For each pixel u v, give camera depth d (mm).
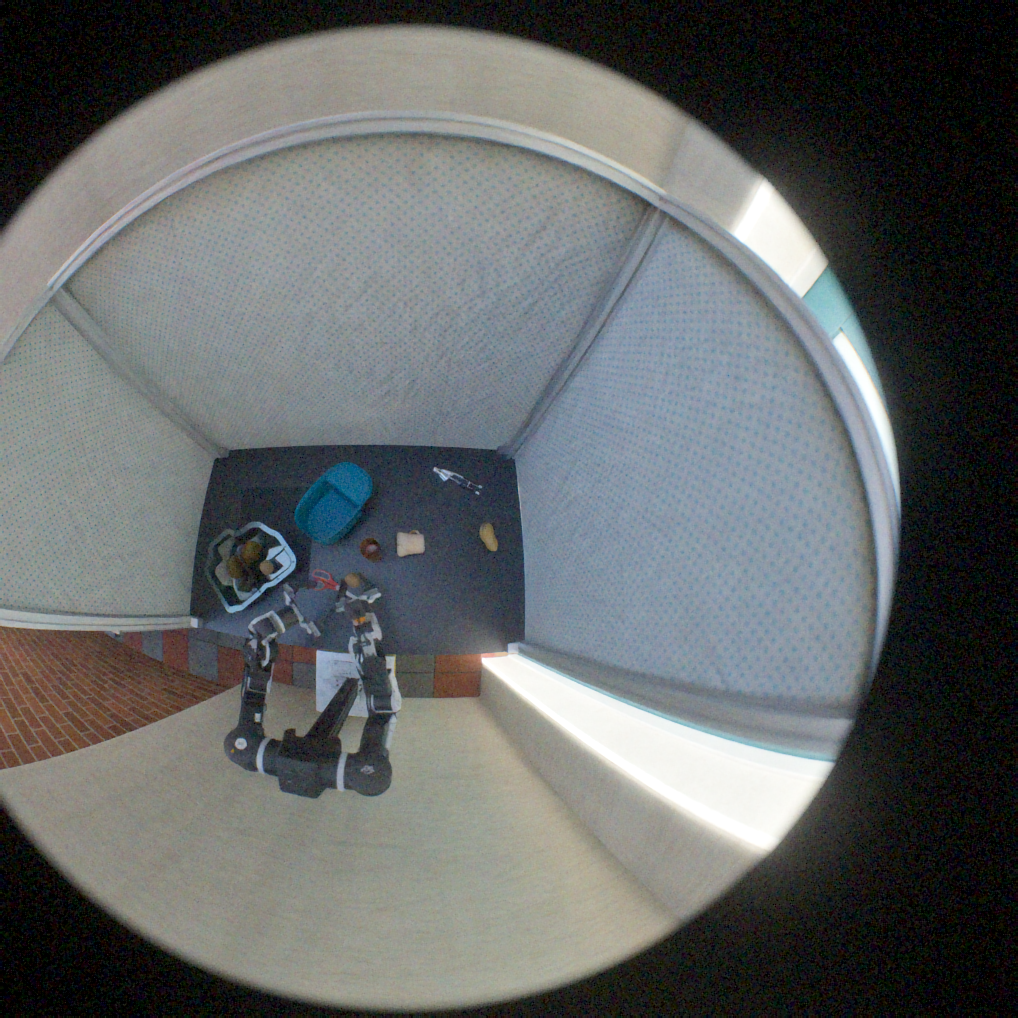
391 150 161
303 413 875
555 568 732
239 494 1035
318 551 975
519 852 297
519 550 975
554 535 750
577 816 368
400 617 915
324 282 420
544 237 287
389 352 626
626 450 436
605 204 175
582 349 496
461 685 1542
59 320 190
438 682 1550
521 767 699
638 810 213
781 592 105
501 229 292
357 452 1079
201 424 878
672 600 304
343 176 203
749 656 132
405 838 395
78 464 396
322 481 954
